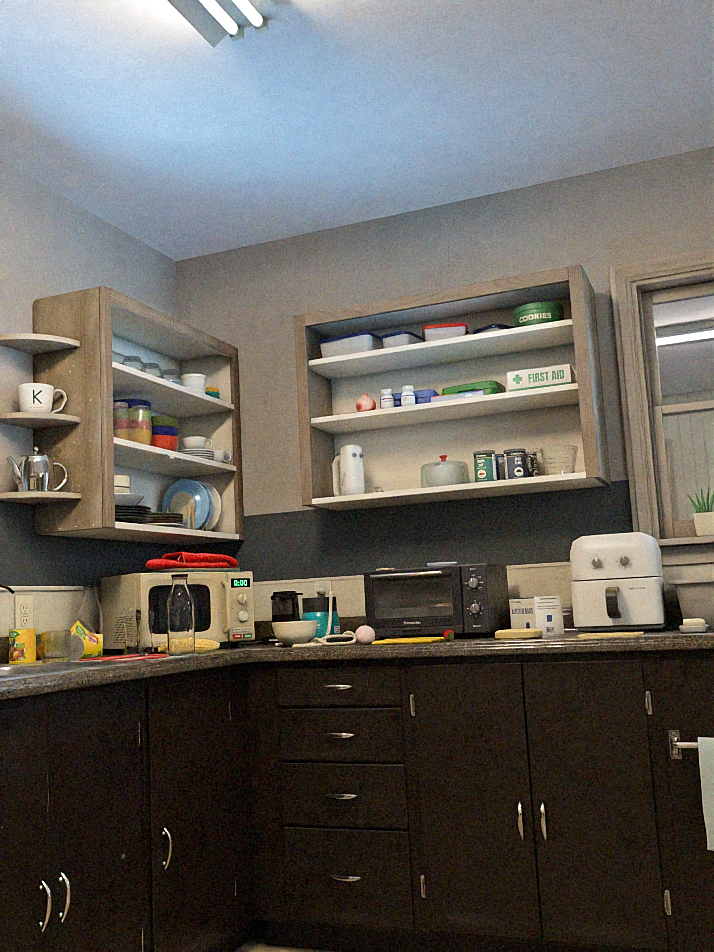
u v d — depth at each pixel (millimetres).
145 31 2462
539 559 3330
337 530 3633
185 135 3001
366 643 2926
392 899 2773
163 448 3488
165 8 2374
